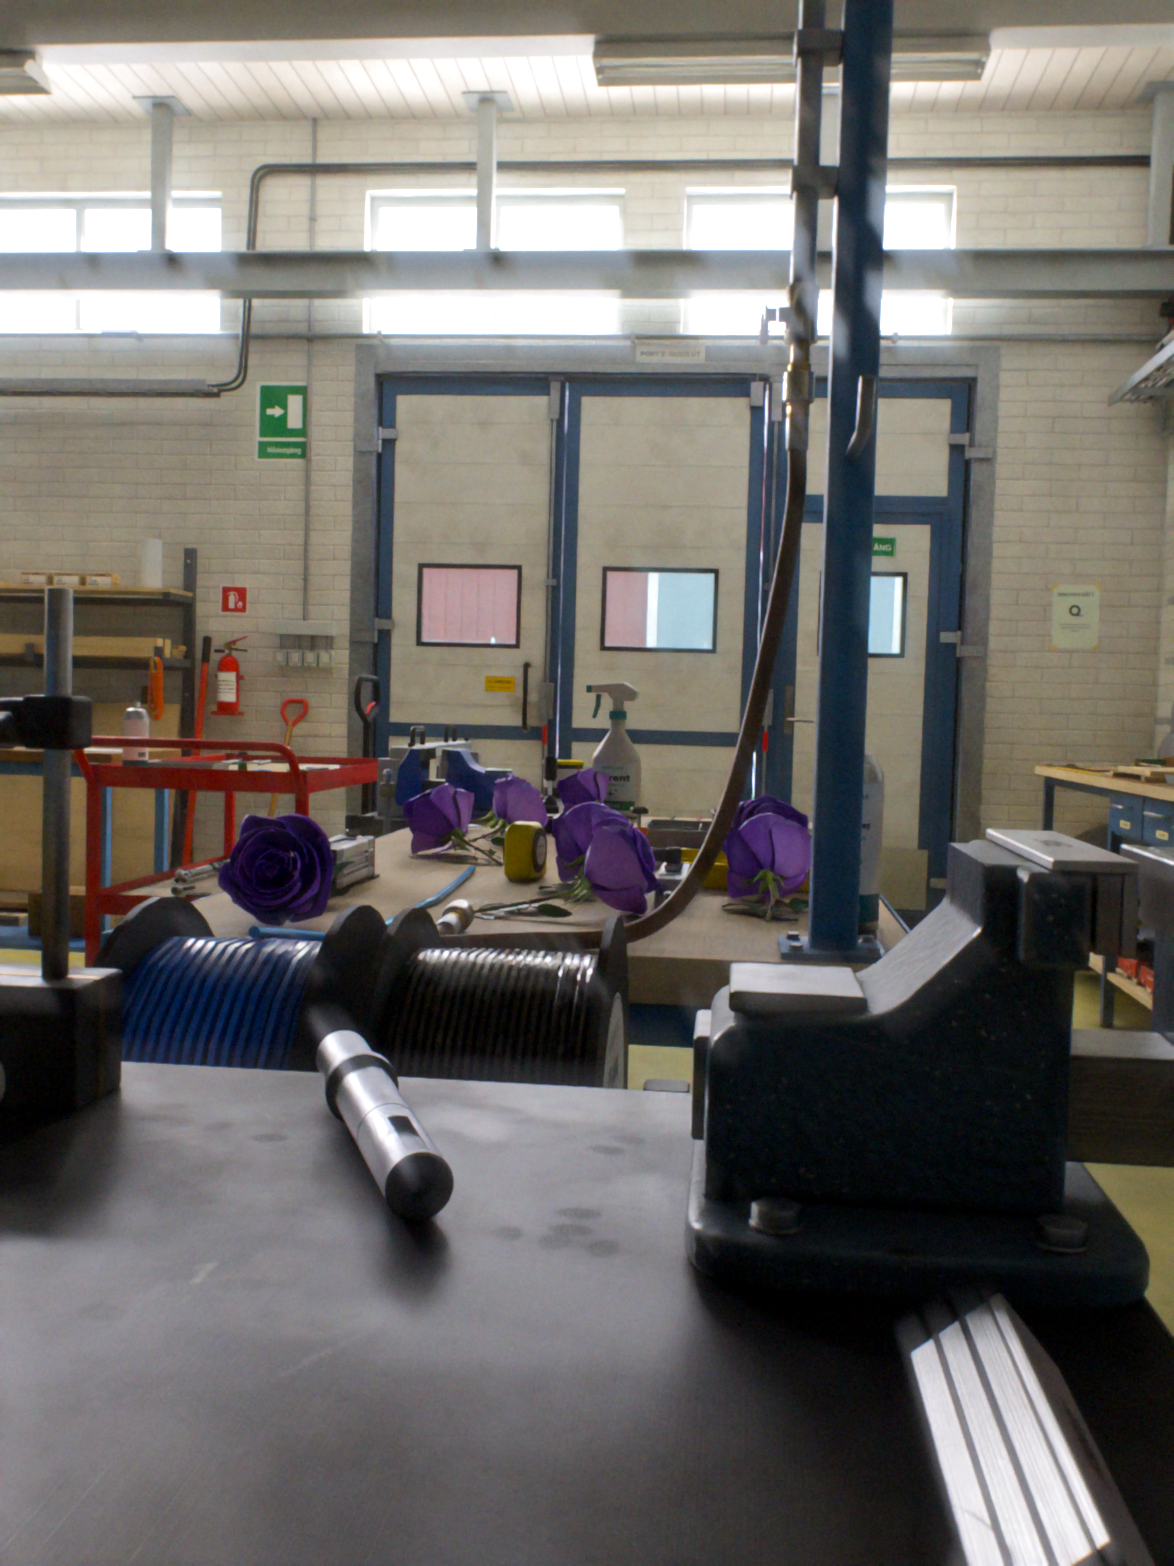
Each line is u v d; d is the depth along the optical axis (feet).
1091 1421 1.255
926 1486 1.141
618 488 23.829
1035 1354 1.250
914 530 23.373
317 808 24.589
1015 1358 1.213
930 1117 1.607
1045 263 22.310
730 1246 1.521
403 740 24.400
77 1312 1.417
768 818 5.143
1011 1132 1.598
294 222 24.151
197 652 24.674
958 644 23.259
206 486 24.520
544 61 21.606
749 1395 1.284
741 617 23.723
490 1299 1.476
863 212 3.936
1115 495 23.008
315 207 24.102
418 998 2.907
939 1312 1.476
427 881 5.501
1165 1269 9.550
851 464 3.971
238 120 24.138
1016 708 23.323
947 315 23.426
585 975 2.973
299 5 19.371
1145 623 23.054
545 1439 1.197
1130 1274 1.487
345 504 24.290
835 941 4.037
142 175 24.378
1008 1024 1.593
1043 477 23.108
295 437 24.311
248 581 24.524
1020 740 23.340
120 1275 1.510
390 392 24.121
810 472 23.491
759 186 23.346
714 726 23.853
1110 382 22.934
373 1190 1.796
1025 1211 1.605
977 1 18.479
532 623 24.081
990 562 23.230
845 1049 1.613
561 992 2.915
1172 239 22.475
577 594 23.981
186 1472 1.130
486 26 19.130
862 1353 1.376
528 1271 1.552
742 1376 1.321
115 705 24.532
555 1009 2.864
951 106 22.776
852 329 3.954
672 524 23.766
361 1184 1.818
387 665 24.347
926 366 23.206
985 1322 1.301
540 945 3.986
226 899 4.847
